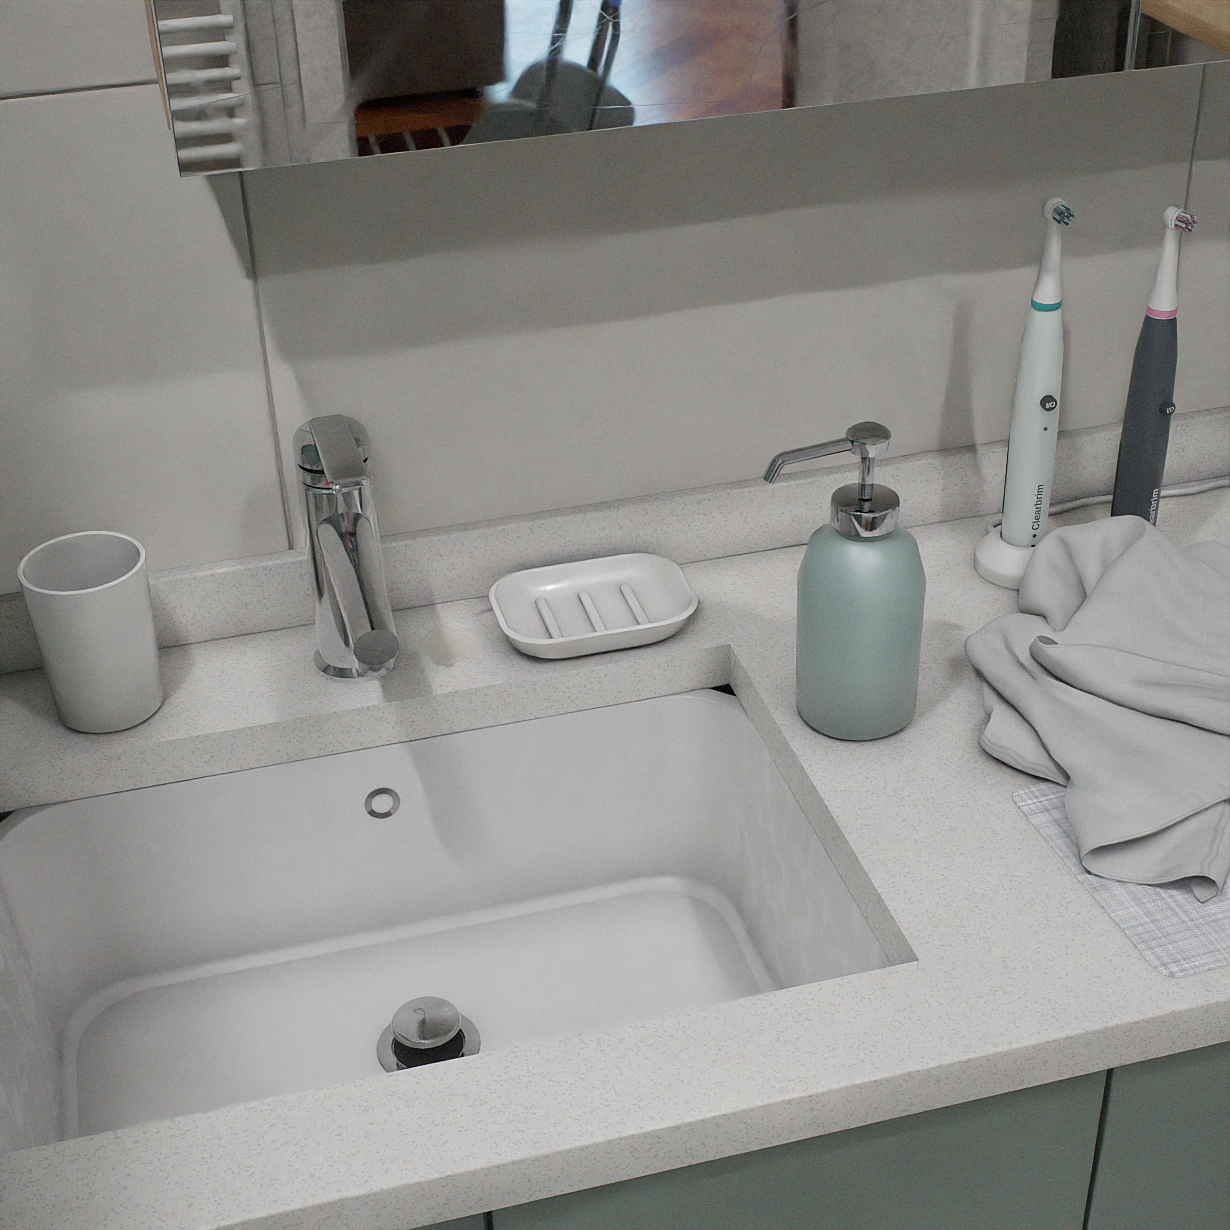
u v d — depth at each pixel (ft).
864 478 3.334
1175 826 3.220
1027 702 3.433
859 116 3.719
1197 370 4.244
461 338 3.743
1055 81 3.790
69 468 3.669
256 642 3.887
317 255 3.579
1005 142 3.831
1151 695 3.458
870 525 3.328
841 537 3.378
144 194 3.435
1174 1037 2.935
